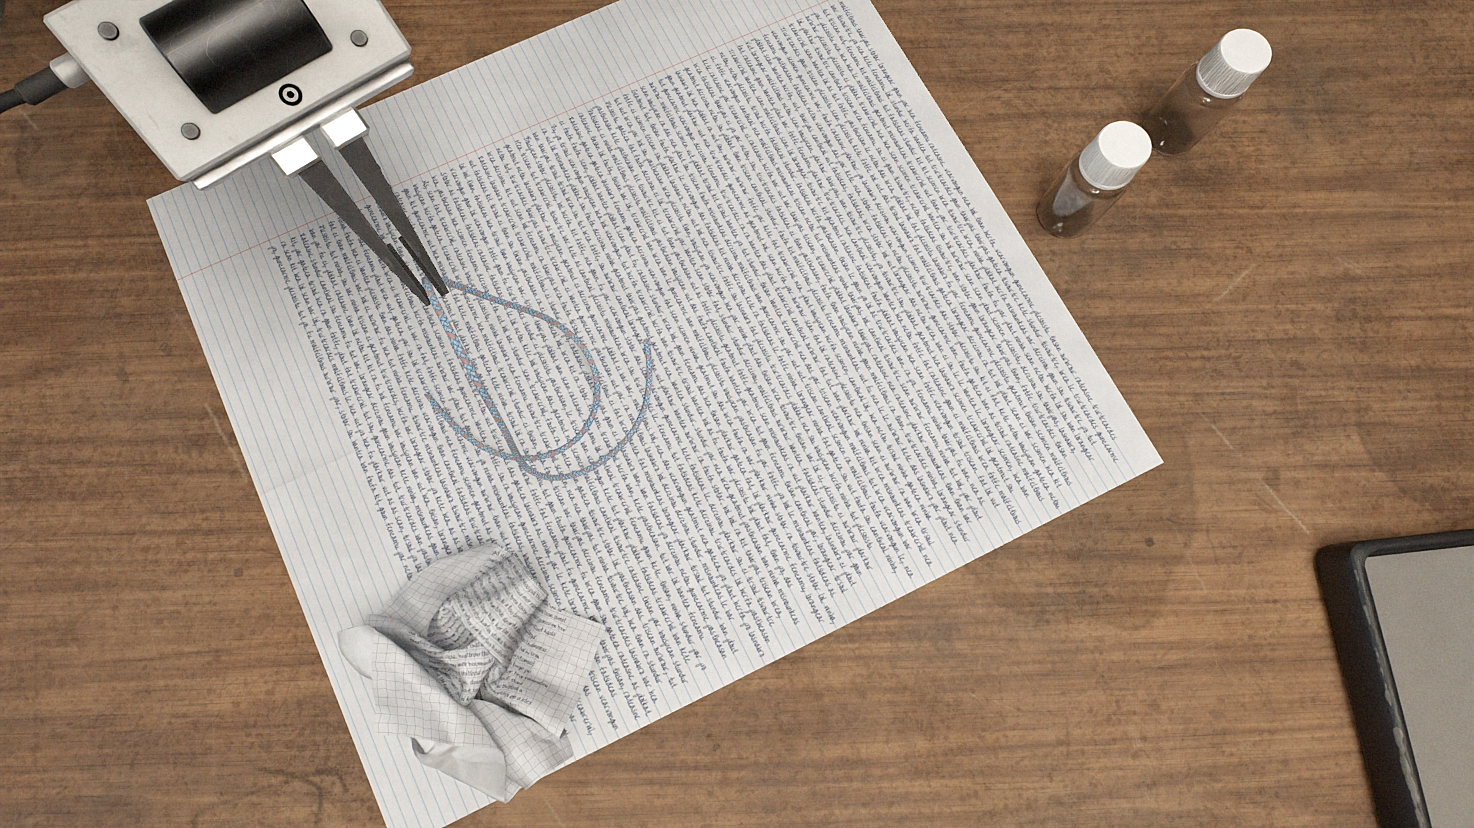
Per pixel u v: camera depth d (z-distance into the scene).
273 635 0.498
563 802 0.476
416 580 0.483
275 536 0.511
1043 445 0.519
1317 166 0.560
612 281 0.545
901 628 0.496
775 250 0.549
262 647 0.496
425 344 0.537
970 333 0.535
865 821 0.473
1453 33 0.582
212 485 0.518
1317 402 0.524
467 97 0.576
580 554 0.507
